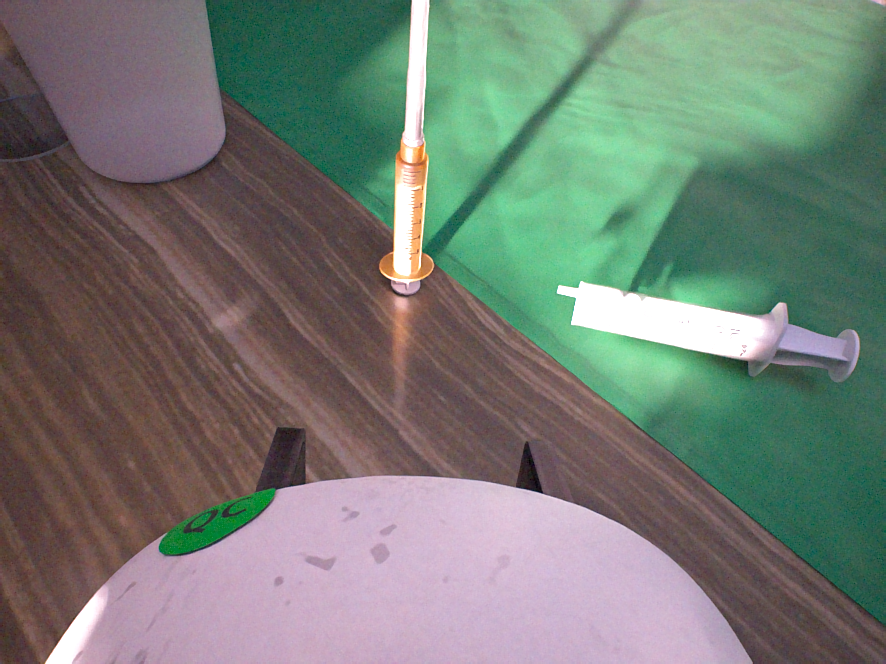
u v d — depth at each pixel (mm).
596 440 260
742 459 260
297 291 296
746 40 512
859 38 535
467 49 458
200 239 312
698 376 285
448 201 347
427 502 56
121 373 259
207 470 236
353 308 293
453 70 438
